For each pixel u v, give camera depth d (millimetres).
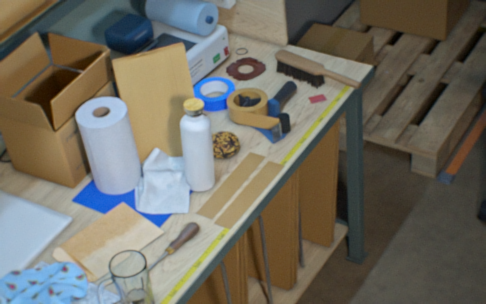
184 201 2235
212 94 2577
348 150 2819
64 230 2202
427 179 3444
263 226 2565
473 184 3397
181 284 2030
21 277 2073
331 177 2825
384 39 3955
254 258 2869
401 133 3472
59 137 2205
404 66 3785
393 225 3274
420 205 3339
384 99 3644
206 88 2568
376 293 3035
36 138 2246
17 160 2360
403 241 3208
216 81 2562
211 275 2708
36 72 2375
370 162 3551
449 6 3817
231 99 2462
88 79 2226
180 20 2558
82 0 2615
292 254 2783
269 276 2712
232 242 2146
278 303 2830
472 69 3724
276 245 2782
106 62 2274
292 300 2834
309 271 2921
